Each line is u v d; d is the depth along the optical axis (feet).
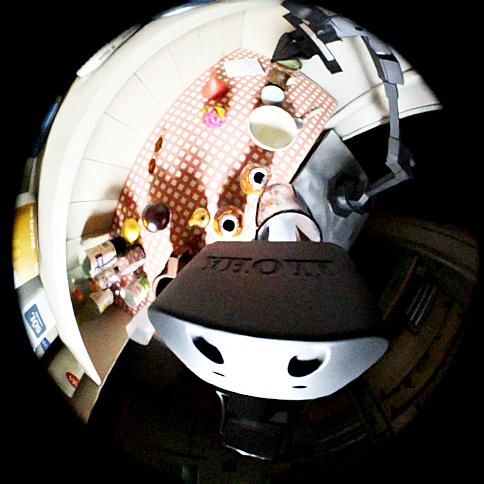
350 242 2.135
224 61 0.900
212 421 3.967
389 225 2.847
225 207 1.229
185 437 2.333
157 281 0.948
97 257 0.887
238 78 1.018
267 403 0.167
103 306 1.126
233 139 1.242
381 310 2.700
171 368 2.056
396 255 2.766
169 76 0.652
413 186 4.477
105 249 1.024
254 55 0.885
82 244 0.851
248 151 1.288
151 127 1.045
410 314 1.927
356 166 1.811
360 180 1.877
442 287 1.192
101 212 1.023
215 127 1.065
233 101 1.116
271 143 1.258
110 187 1.000
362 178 1.870
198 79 0.968
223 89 1.003
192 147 1.222
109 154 0.746
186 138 1.187
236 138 1.242
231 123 1.192
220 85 0.946
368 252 4.455
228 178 1.341
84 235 0.852
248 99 1.121
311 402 2.593
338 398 2.067
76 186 0.529
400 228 2.430
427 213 4.132
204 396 4.365
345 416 1.833
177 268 0.966
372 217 3.611
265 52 0.817
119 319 1.411
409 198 4.638
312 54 0.280
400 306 2.308
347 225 2.051
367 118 1.023
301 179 1.820
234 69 0.946
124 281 1.497
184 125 1.142
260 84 1.063
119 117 0.575
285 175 1.378
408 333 1.959
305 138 1.283
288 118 1.049
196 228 1.433
